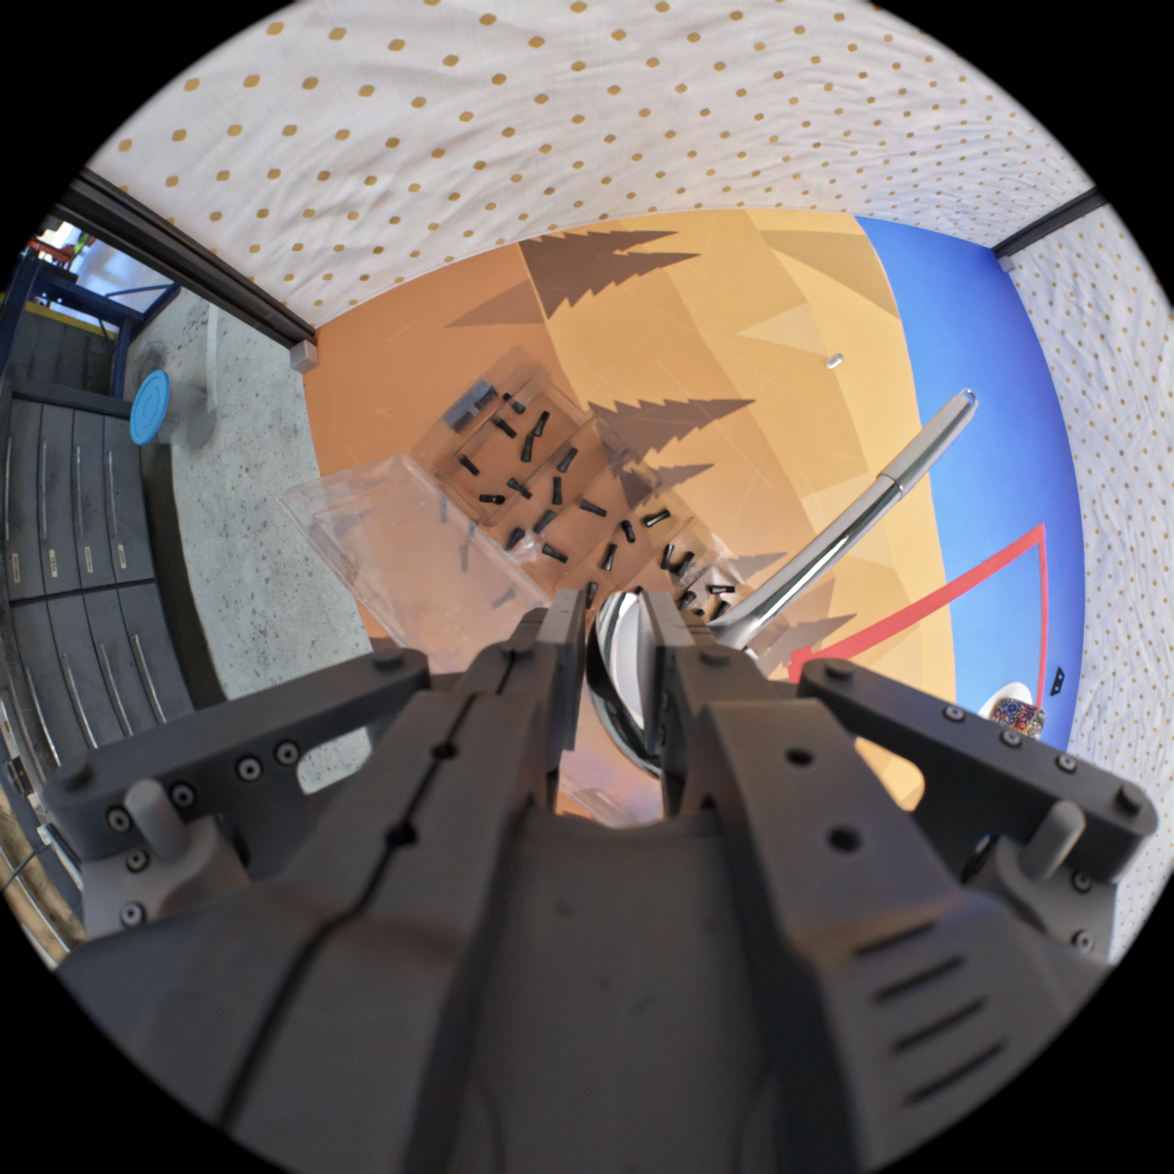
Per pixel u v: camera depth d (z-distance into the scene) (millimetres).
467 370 384
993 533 407
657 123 207
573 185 288
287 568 1146
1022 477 396
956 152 143
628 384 388
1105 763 330
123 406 754
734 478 400
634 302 375
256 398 1069
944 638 425
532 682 51
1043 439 386
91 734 512
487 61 113
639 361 385
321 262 272
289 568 1146
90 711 547
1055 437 384
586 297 375
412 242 305
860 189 284
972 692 437
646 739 73
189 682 1197
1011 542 409
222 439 1083
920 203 279
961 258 346
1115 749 306
